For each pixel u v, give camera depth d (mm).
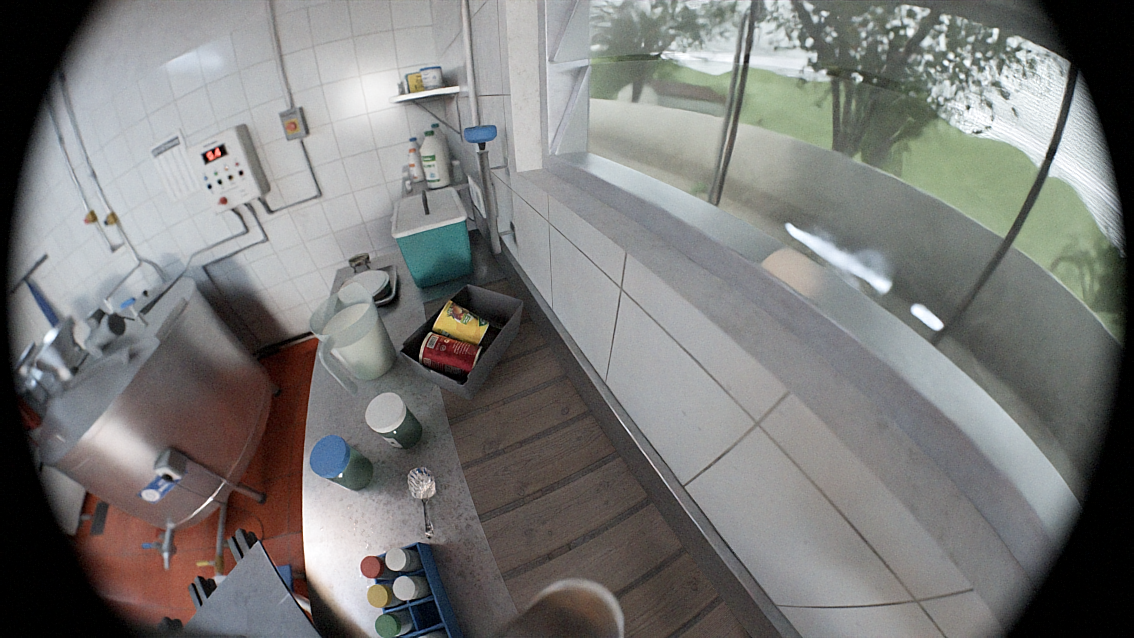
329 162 1185
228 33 552
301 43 787
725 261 250
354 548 300
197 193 828
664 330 281
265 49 705
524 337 667
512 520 367
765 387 183
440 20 837
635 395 378
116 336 411
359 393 529
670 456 335
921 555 68
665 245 313
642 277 288
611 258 331
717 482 257
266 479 962
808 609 147
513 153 522
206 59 550
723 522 259
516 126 483
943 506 75
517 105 460
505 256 776
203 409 660
